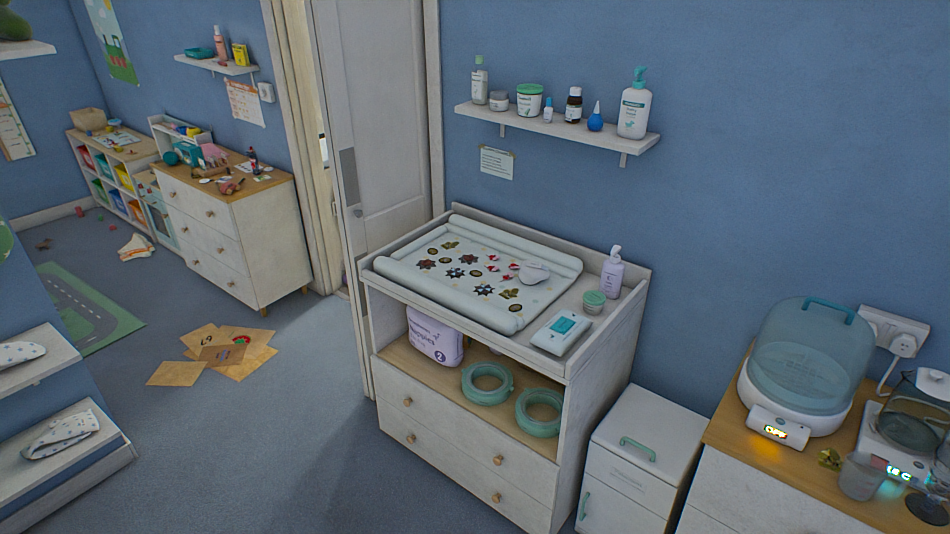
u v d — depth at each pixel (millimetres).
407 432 2192
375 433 2404
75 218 4152
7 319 1774
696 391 1887
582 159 1772
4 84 3656
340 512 2085
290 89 2625
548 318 1697
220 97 3053
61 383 1972
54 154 4001
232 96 2965
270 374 2719
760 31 1316
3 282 1732
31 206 3997
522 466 1780
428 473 2229
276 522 2052
